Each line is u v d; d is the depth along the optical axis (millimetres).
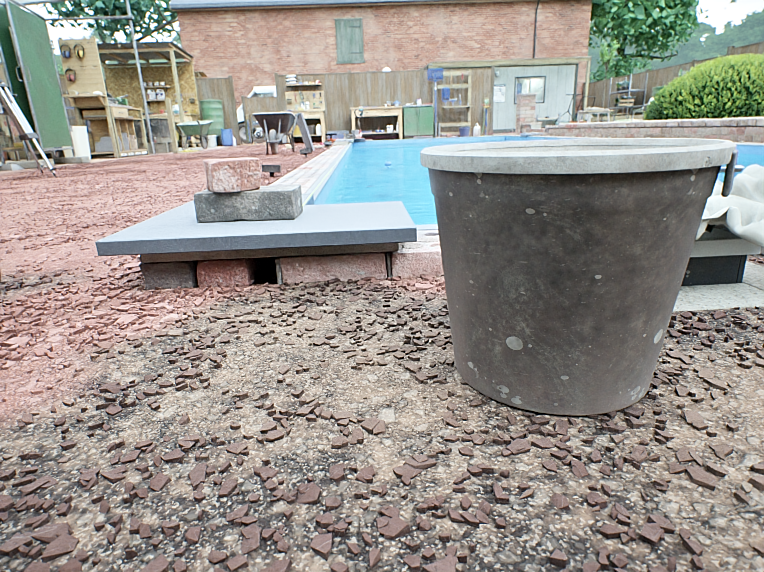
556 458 440
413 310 814
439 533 366
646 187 398
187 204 1342
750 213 808
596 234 416
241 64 19698
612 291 438
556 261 433
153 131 9154
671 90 7528
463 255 495
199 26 19222
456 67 16462
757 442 452
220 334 746
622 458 439
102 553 360
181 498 410
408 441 473
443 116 13712
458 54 19960
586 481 411
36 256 1300
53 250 1360
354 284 963
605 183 395
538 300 455
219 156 7088
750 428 473
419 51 19860
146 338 737
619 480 411
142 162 6099
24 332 777
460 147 628
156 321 809
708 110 6921
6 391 599
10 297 962
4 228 1751
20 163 5628
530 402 504
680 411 506
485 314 497
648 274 438
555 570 333
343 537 366
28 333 780
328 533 369
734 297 808
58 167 5718
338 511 390
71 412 549
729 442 454
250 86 19960
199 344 701
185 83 13218
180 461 455
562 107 17045
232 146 12930
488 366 520
